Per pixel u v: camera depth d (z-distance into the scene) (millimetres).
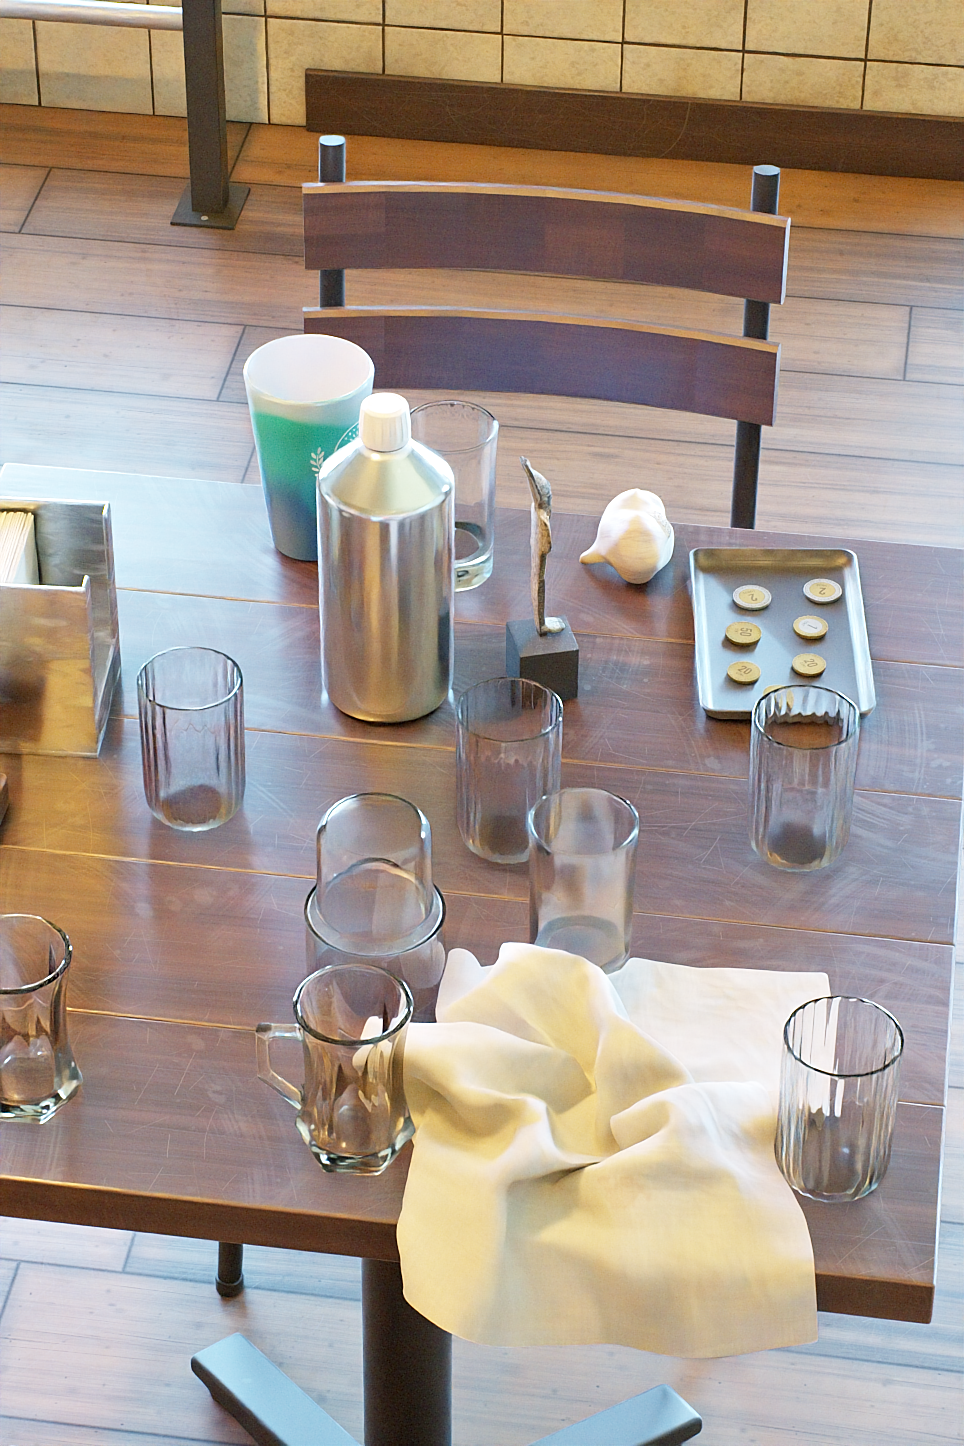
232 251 4272
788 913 2162
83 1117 2022
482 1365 2870
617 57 4391
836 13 4310
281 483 2411
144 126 4520
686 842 2215
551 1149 1946
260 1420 2762
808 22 4323
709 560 2449
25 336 4118
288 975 2117
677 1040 2070
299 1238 1976
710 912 2163
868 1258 1936
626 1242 1937
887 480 3883
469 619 2402
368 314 2822
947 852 2208
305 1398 2778
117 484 2531
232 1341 2843
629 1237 1937
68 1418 2826
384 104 4468
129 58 4499
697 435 3954
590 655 2370
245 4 4427
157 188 4394
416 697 2297
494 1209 1927
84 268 4240
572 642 2314
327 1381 2857
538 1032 2035
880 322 4145
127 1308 2919
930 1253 1939
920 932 2148
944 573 2445
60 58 4514
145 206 4358
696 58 4375
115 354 4087
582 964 2054
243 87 4498
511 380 2853
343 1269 2953
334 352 2427
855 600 2408
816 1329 1946
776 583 2430
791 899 2172
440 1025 2016
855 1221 1958
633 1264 1936
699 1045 2066
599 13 4359
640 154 4454
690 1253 1937
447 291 4199
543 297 4189
